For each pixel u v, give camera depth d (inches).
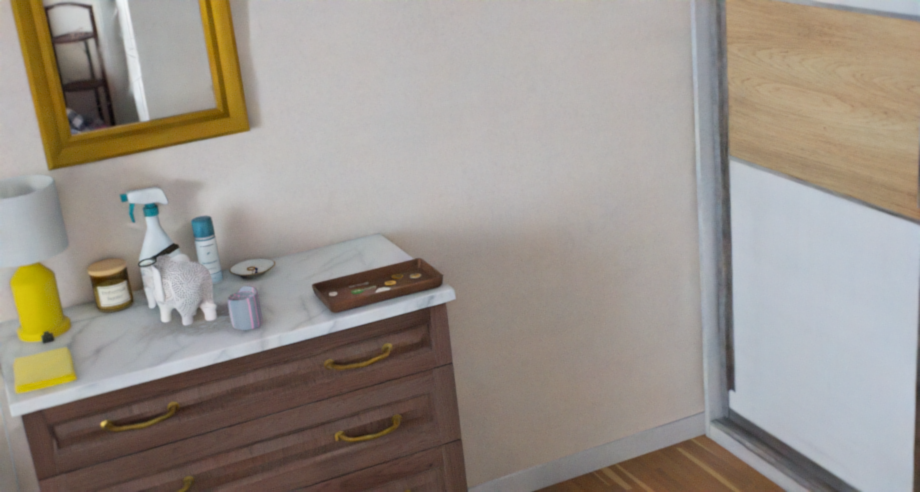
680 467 132.92
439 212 117.67
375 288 101.19
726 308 131.78
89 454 91.56
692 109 126.46
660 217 128.63
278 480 98.80
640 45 121.71
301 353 96.46
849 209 110.07
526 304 124.75
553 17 116.85
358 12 108.71
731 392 135.58
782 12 112.29
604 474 133.14
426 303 99.03
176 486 95.28
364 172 113.27
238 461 96.88
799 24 110.48
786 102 114.80
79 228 103.90
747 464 132.11
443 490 106.05
